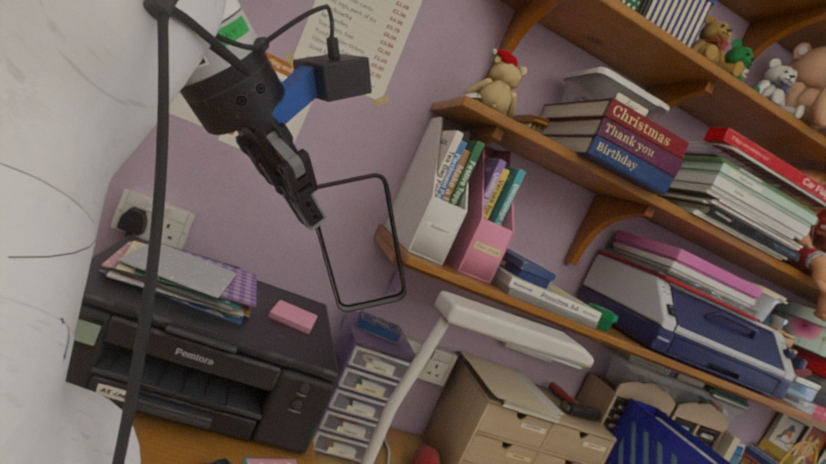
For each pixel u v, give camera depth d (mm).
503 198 921
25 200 142
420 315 1141
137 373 158
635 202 1039
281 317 786
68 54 162
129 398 158
